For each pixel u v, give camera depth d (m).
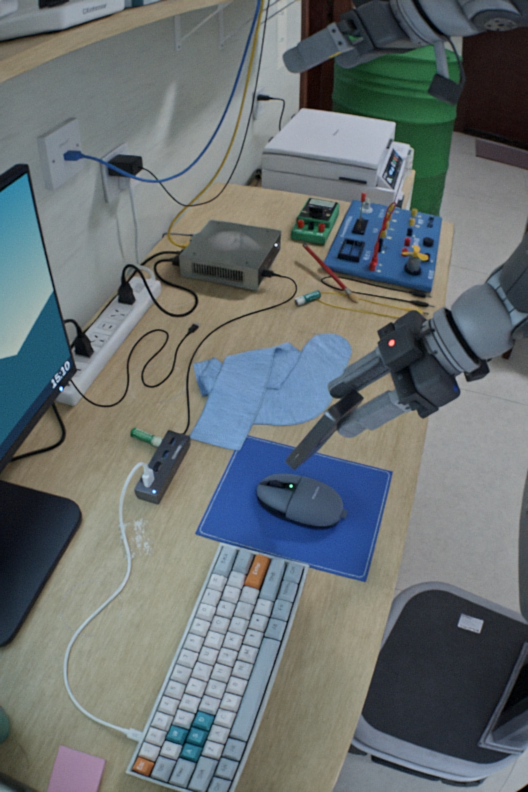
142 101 0.975
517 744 0.816
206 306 1.004
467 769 0.833
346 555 0.662
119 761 0.484
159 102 1.036
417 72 2.049
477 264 2.474
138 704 0.534
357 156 1.342
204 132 1.277
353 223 1.187
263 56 1.502
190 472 0.753
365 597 0.624
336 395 0.646
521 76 3.406
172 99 1.081
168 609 0.616
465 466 1.675
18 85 0.652
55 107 0.748
